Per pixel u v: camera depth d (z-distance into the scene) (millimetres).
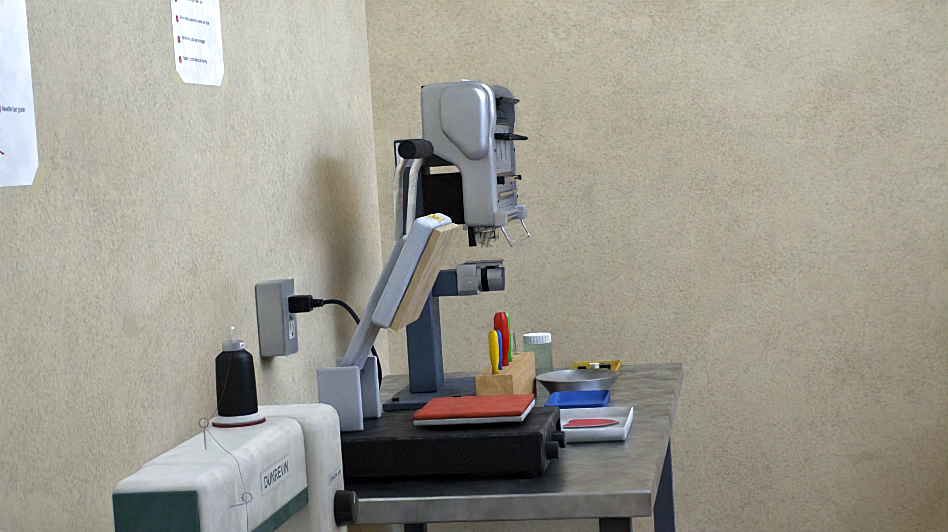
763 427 3379
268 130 2685
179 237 2235
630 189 3384
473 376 3253
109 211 1993
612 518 2119
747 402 3380
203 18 2382
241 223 2514
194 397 2261
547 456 2217
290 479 1448
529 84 3399
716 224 3362
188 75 2304
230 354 1463
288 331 2581
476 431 2226
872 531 3361
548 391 2922
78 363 1877
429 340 2973
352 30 3315
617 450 2369
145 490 1227
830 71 3303
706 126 3350
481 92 2809
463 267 2969
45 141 1819
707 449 3401
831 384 3351
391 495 2154
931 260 3301
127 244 2045
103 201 1975
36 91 1803
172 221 2211
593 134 3387
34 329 1766
